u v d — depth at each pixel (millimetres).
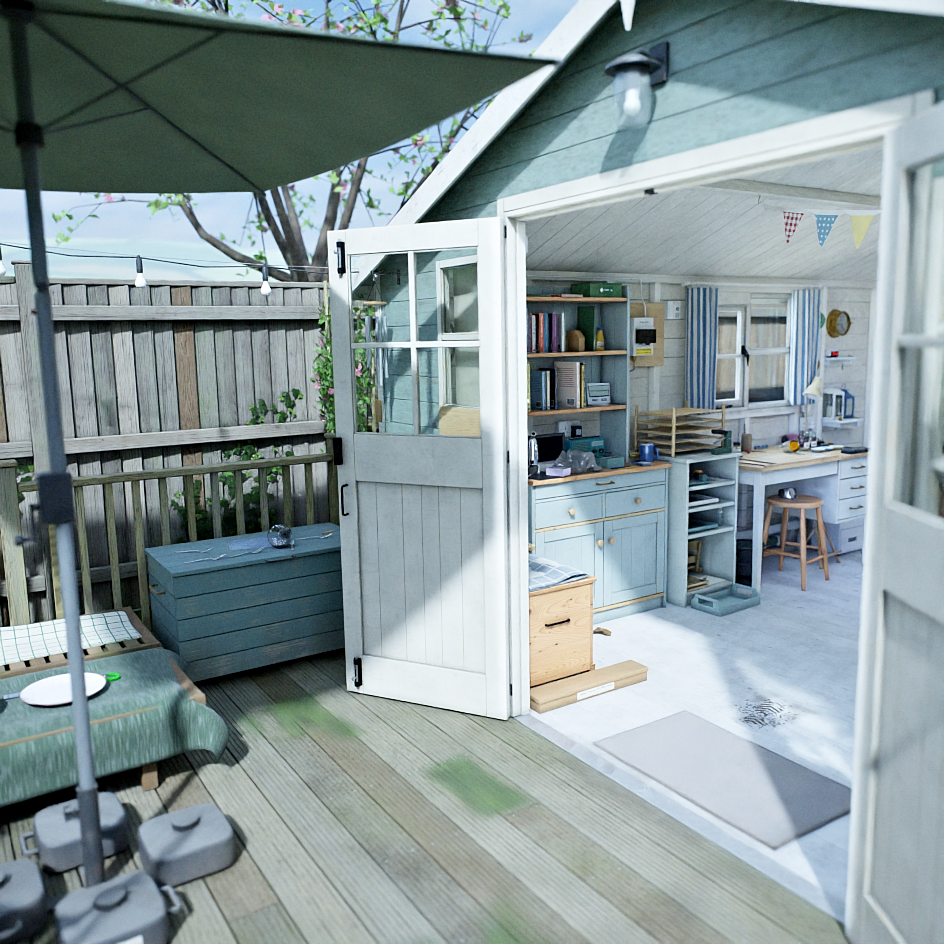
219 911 2255
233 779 2933
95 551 4188
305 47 1941
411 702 3524
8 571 3659
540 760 3026
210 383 4392
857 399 6129
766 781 2837
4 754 2569
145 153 2793
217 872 2424
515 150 3010
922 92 1796
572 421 4677
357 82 2059
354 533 3498
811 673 3742
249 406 4517
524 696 3359
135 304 4160
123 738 2750
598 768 2947
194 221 6992
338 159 2610
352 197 6753
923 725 1750
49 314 2108
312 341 4669
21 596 3698
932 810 1722
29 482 3696
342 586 3951
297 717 3401
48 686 2977
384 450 3380
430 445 3288
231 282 4385
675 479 4626
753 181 3922
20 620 3706
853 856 2053
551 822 2637
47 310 2103
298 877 2390
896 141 1783
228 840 2418
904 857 1837
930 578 1688
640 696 3538
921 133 1687
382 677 3542
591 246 4261
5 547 3642
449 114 2113
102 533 4190
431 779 2912
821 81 2000
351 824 2651
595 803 2749
